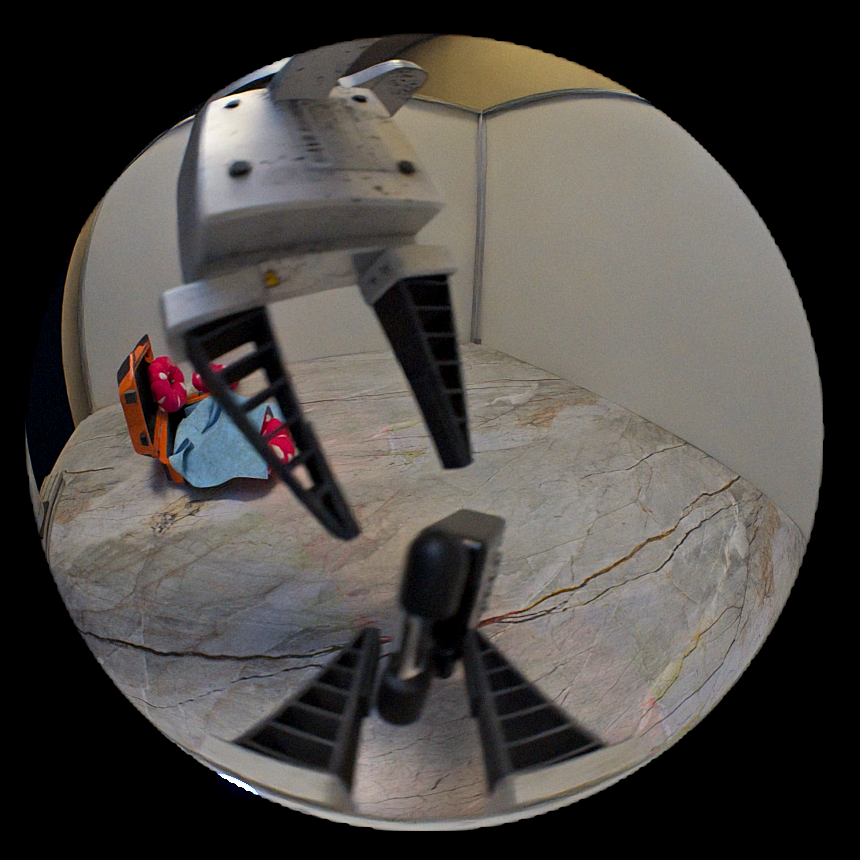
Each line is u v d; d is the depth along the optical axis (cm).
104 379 62.6
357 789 11.6
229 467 37.7
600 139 49.0
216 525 34.5
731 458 46.6
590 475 46.6
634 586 28.2
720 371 46.4
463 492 43.0
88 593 18.7
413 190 8.5
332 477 8.5
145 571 25.8
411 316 10.4
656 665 19.2
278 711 5.0
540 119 60.3
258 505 38.6
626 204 53.3
